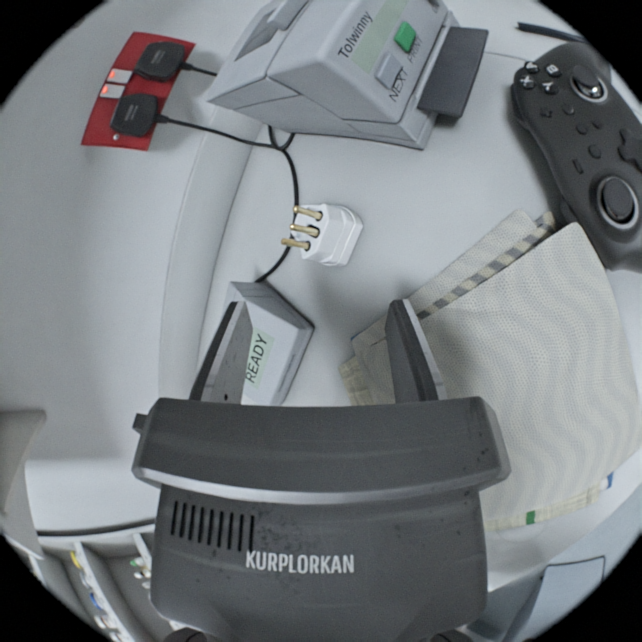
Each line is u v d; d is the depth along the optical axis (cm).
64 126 13.1
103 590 26.4
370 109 11.4
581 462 7.5
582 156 5.8
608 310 7.5
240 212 31.8
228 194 32.1
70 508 36.4
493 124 11.1
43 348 23.8
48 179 15.3
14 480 12.3
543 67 5.2
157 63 13.5
